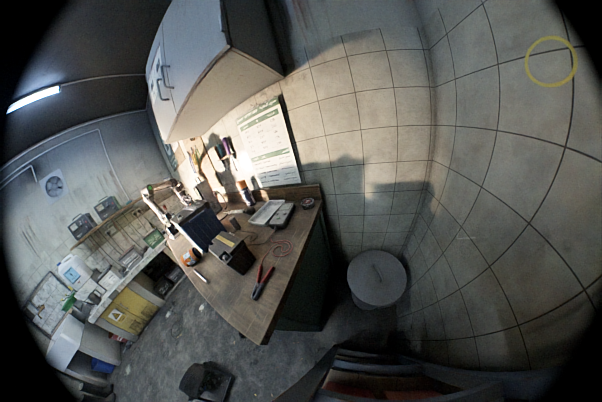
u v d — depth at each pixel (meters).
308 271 0.465
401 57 0.209
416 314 0.321
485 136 0.109
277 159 0.567
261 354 0.427
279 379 0.271
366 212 0.595
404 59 0.209
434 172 0.354
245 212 0.649
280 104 0.434
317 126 0.448
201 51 0.132
